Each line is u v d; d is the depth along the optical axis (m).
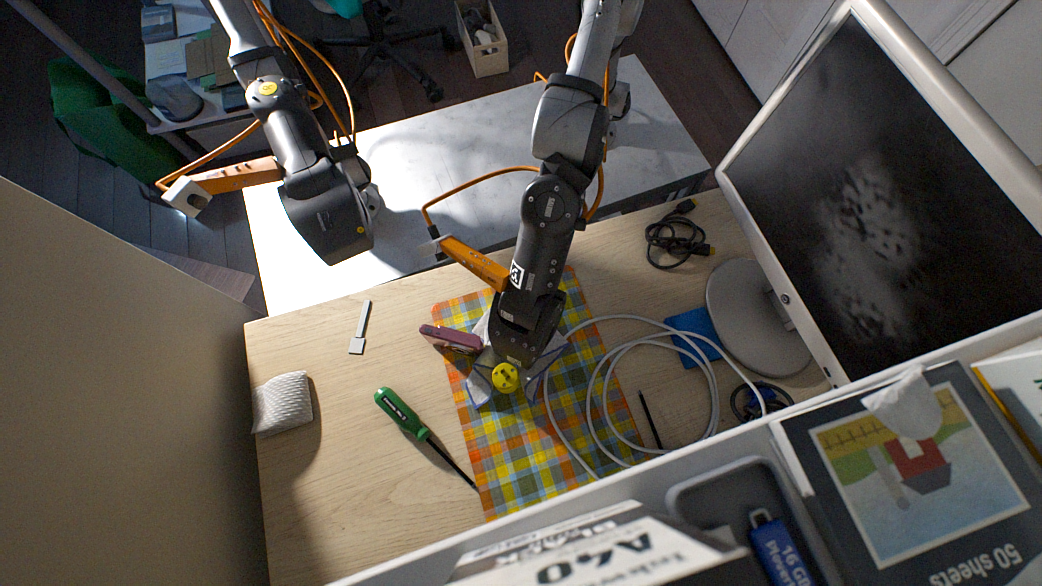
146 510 0.432
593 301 0.687
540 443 0.603
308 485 0.575
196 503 0.497
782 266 0.599
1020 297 0.361
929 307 0.429
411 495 0.575
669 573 0.095
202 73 1.477
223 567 0.507
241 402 0.638
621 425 0.616
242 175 0.491
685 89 1.858
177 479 0.481
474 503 0.574
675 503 0.187
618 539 0.136
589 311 0.678
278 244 0.819
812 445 0.201
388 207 0.857
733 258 0.724
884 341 0.485
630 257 0.718
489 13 1.858
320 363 0.635
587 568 0.116
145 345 0.494
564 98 0.397
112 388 0.436
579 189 0.426
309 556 0.545
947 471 0.198
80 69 1.464
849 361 0.536
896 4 1.231
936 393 0.212
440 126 0.937
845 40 0.439
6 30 1.842
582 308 0.679
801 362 0.650
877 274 0.471
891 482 0.196
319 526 0.558
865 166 0.454
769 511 0.197
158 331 0.520
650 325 0.675
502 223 0.853
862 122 0.445
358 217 0.496
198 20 1.591
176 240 1.509
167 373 0.514
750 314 0.670
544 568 0.129
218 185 0.496
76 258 0.441
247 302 1.435
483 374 0.609
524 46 1.918
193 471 0.507
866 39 0.420
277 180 0.512
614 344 0.662
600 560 0.120
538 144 0.408
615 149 0.931
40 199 0.422
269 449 0.589
